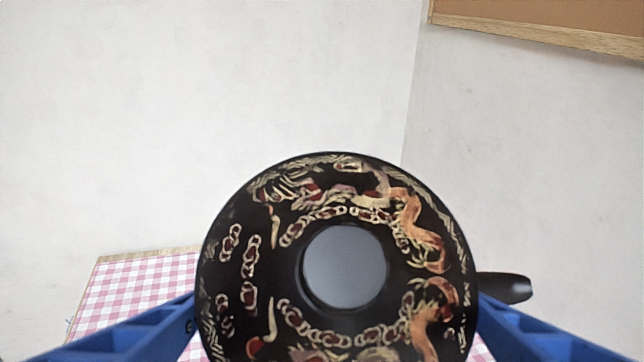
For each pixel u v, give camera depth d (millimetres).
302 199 110
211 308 107
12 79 623
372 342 94
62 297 841
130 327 91
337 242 90
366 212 105
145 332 90
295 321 94
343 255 89
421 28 749
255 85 732
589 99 417
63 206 746
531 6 470
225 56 693
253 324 99
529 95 501
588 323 442
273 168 124
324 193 111
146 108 701
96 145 708
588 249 435
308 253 89
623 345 400
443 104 701
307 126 798
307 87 759
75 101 664
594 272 429
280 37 702
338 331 92
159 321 105
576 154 440
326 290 86
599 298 425
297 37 709
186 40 664
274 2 671
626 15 358
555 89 460
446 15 641
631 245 385
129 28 633
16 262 775
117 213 782
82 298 683
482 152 606
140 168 750
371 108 816
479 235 633
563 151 457
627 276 391
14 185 703
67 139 690
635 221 379
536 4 462
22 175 698
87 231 783
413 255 103
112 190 757
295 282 95
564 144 455
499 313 101
